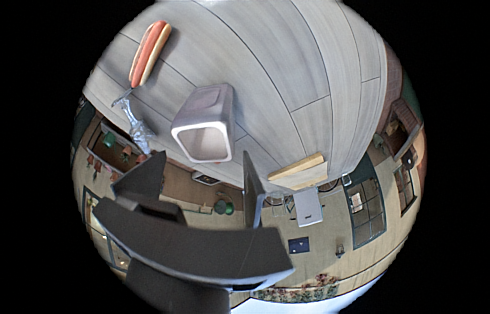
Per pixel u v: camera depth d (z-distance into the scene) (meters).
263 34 0.097
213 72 0.148
